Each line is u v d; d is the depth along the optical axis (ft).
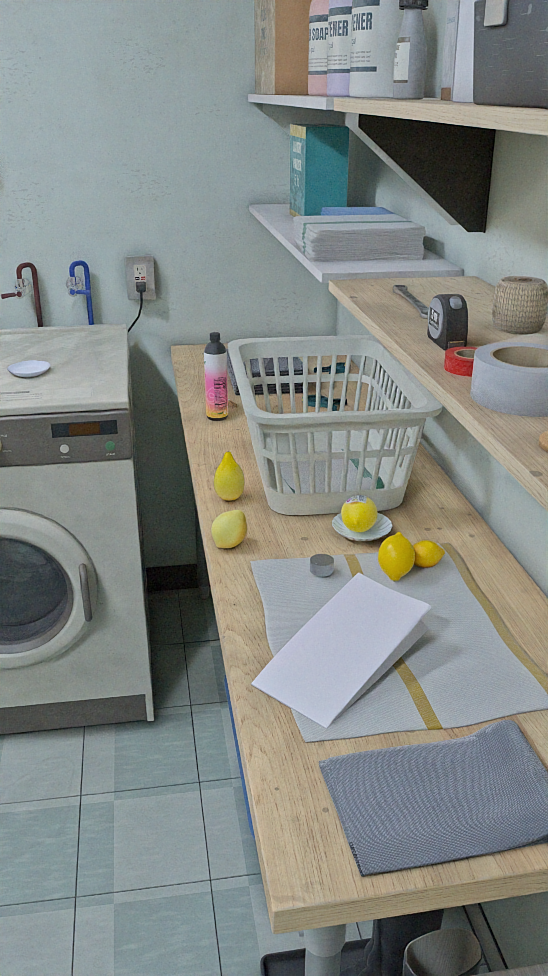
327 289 8.484
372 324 3.998
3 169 7.483
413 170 4.606
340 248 5.328
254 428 5.122
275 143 7.779
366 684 3.628
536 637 4.003
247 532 4.935
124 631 7.123
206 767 7.195
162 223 7.930
